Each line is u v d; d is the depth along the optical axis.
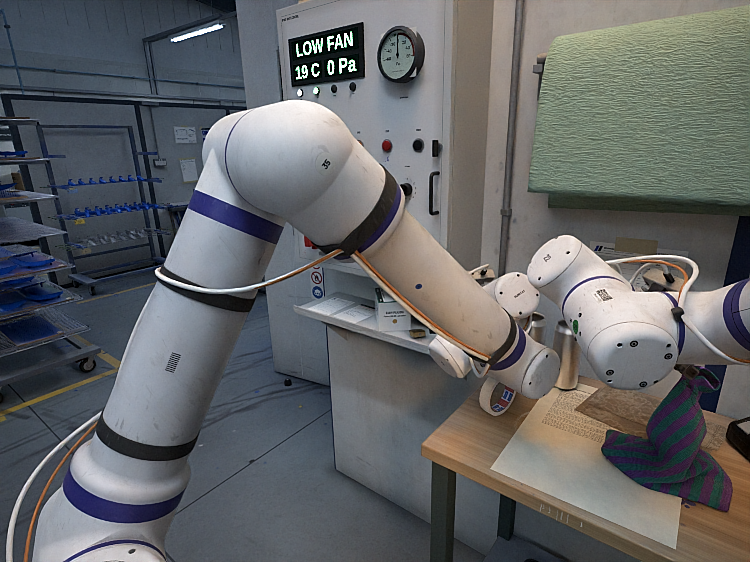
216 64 9.715
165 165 5.472
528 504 0.781
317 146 0.448
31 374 2.746
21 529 1.795
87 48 7.797
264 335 3.567
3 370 3.097
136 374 0.571
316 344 2.725
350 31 1.159
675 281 0.709
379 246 0.528
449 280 0.617
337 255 0.536
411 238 0.564
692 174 0.854
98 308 4.255
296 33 1.282
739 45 0.789
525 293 0.912
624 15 0.968
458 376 0.915
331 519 1.808
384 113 1.166
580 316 0.607
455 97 1.058
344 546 1.686
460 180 1.149
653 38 0.871
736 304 0.508
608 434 0.900
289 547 1.687
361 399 1.843
